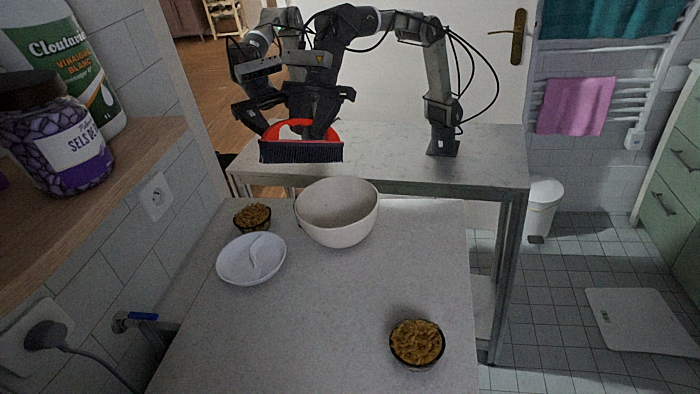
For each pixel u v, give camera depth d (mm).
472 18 1536
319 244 932
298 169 1231
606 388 1463
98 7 693
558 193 1911
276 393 667
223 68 4673
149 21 818
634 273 1840
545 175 2030
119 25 738
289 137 1395
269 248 926
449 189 1108
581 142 1947
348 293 813
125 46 753
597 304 1710
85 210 425
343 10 734
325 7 1649
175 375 711
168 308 833
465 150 1213
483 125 1316
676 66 1678
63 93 418
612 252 1951
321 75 733
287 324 771
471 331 718
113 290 728
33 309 579
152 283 832
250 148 1364
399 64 1718
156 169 845
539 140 1975
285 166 1252
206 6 5380
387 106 1852
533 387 1494
